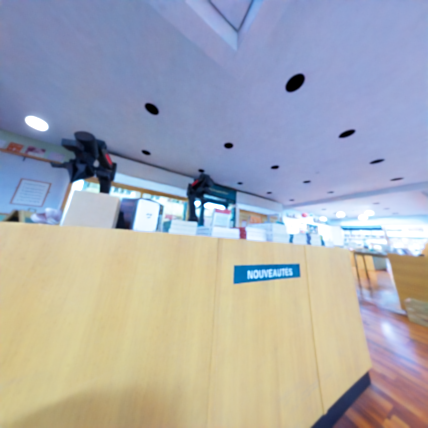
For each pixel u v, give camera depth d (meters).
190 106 2.269
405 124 2.394
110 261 0.371
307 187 5.096
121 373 0.352
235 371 0.494
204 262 0.500
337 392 0.742
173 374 0.403
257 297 0.593
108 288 0.361
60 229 0.336
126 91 2.126
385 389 0.932
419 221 7.561
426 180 4.119
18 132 3.336
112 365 0.346
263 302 0.605
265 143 2.983
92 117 2.670
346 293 0.975
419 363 1.195
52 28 1.592
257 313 0.580
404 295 2.134
